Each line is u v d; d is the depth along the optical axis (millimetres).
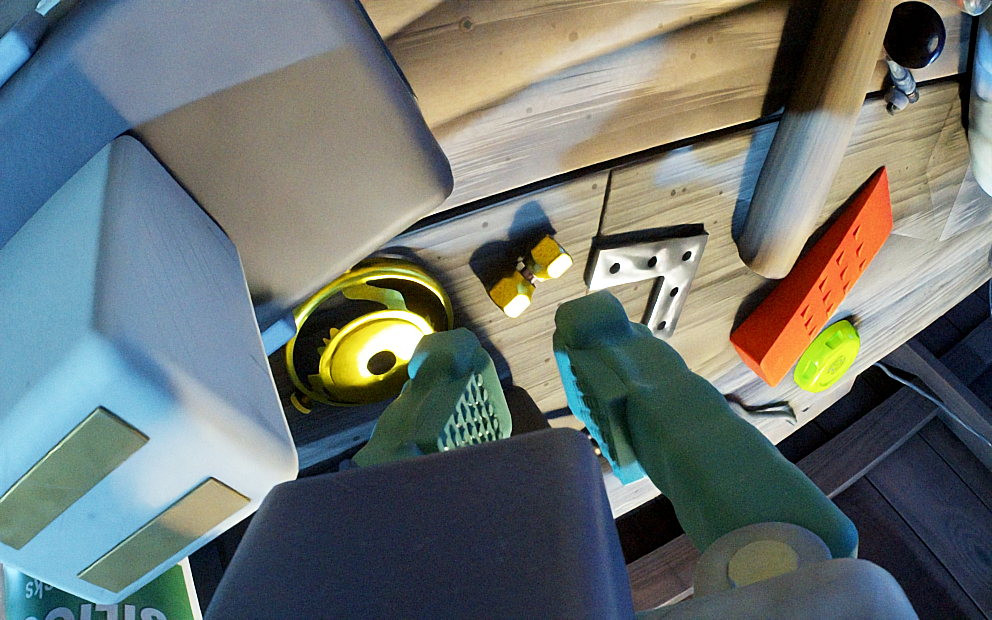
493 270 237
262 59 85
